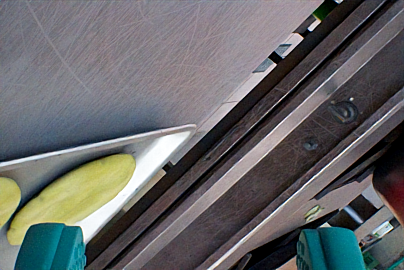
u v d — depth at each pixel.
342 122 1.647
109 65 0.459
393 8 1.565
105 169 0.569
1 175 0.491
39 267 0.164
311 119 1.729
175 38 0.485
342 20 1.680
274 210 1.761
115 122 0.540
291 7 0.567
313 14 2.923
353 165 2.266
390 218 4.173
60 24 0.385
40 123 0.466
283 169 1.776
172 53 0.502
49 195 0.543
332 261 0.168
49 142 0.498
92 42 0.422
